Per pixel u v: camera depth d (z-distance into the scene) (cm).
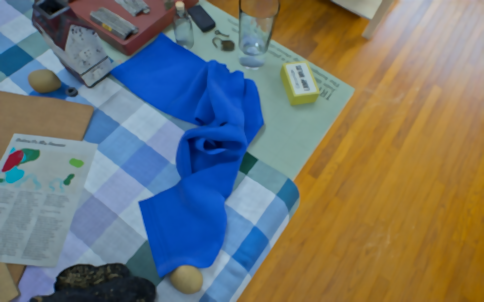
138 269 43.0
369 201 140.5
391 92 170.8
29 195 45.9
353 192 141.8
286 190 50.2
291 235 130.6
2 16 61.8
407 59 183.4
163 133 53.0
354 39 187.4
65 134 50.8
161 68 59.2
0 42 59.0
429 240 134.5
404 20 199.2
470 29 200.5
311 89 56.1
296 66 58.3
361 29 191.9
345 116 160.8
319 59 177.5
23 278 41.4
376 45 186.6
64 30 44.6
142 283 40.3
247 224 46.7
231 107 50.7
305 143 54.6
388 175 147.3
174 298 41.6
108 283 36.8
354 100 166.1
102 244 44.1
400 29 195.0
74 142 50.4
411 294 123.8
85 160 49.4
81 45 48.2
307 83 56.7
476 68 184.8
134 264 43.3
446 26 199.9
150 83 57.3
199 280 39.4
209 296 42.1
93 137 51.6
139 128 53.1
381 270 127.1
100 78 56.0
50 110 51.9
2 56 57.5
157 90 56.7
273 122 56.0
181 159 45.6
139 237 45.0
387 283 125.0
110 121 53.2
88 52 50.1
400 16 200.7
